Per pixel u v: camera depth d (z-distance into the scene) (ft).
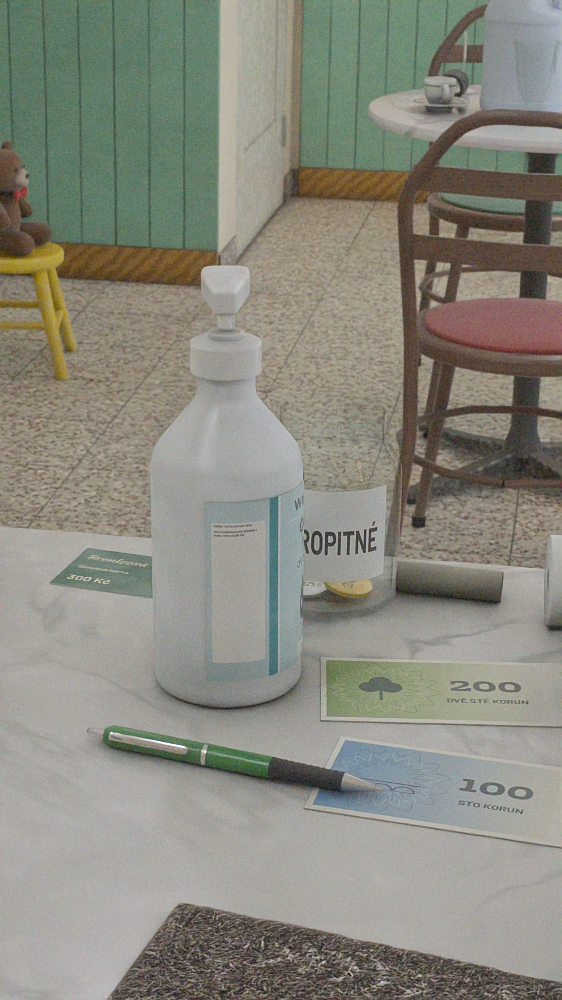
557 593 3.207
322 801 2.701
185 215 17.259
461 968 2.300
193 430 2.858
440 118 11.598
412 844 2.602
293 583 2.943
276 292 17.299
